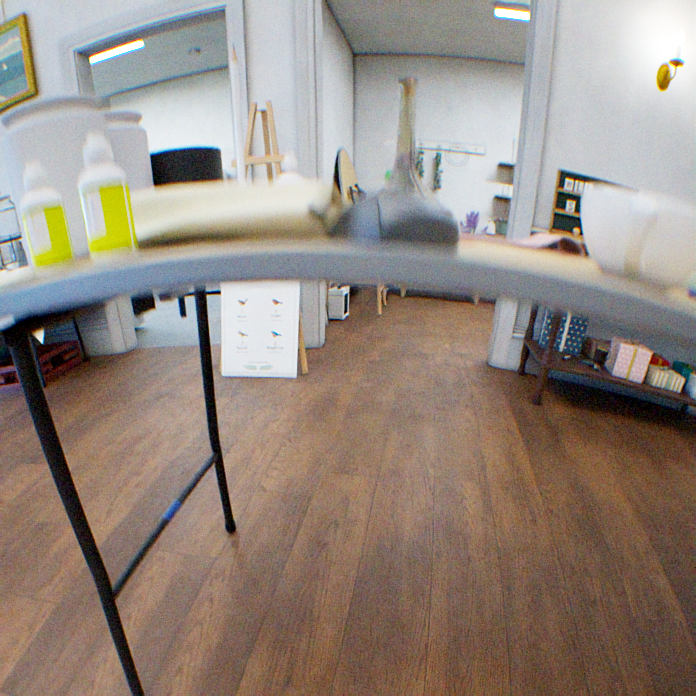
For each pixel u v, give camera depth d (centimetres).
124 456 161.1
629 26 76.6
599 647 95.3
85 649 98.0
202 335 79.9
